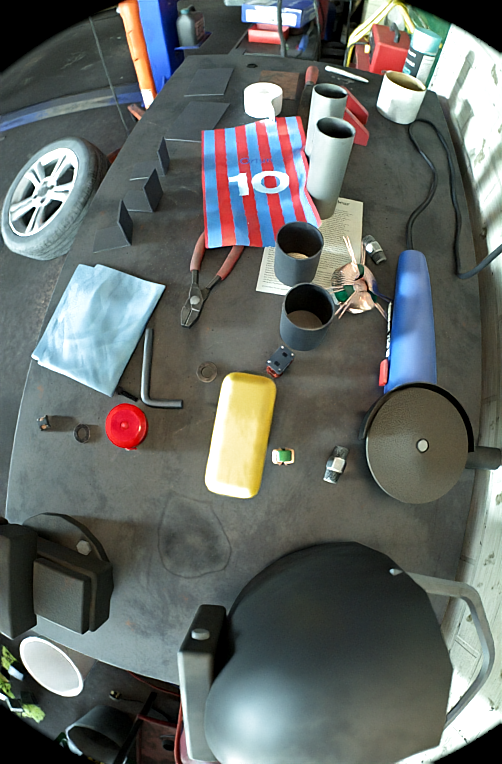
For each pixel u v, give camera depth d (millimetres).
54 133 1690
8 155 1672
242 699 148
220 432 269
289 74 573
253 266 470
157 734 871
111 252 476
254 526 406
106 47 2004
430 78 652
